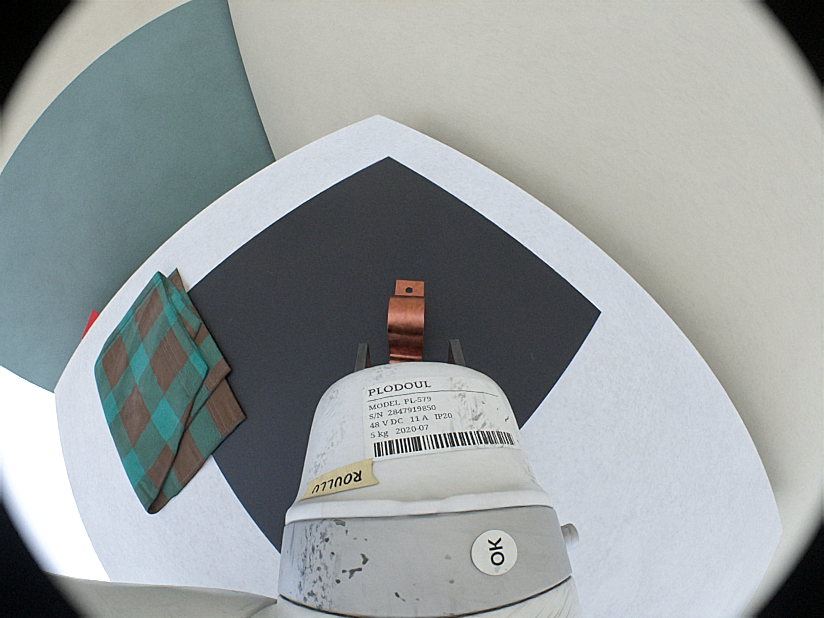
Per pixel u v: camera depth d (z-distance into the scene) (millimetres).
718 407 127
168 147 614
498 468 60
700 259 157
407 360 150
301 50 370
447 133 315
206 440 120
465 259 184
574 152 209
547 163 242
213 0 295
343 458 62
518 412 138
